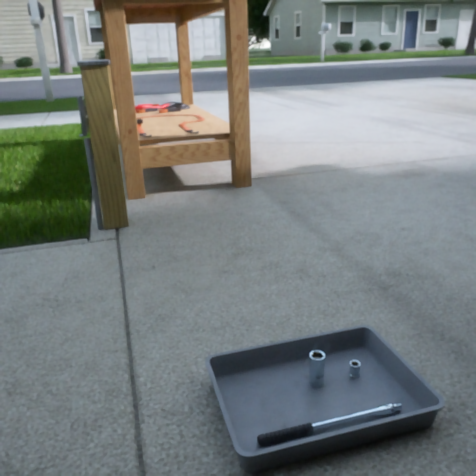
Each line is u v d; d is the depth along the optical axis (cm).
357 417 79.9
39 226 172.2
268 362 94.8
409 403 84.0
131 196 206.6
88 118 158.6
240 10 192.0
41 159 288.2
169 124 249.5
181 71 327.9
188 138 213.5
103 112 159.2
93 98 156.9
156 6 297.3
